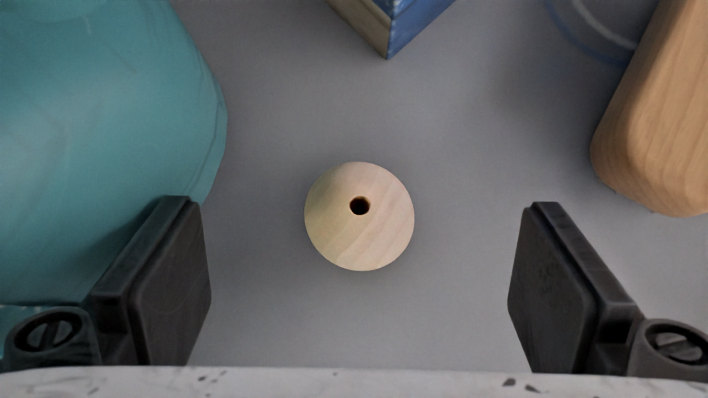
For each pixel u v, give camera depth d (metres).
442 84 0.167
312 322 0.153
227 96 0.167
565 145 0.163
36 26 0.095
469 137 0.164
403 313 0.153
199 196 0.143
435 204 0.159
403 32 0.158
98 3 0.101
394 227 0.131
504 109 0.165
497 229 0.158
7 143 0.086
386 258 0.135
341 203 0.129
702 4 0.134
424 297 0.154
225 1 0.174
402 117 0.165
